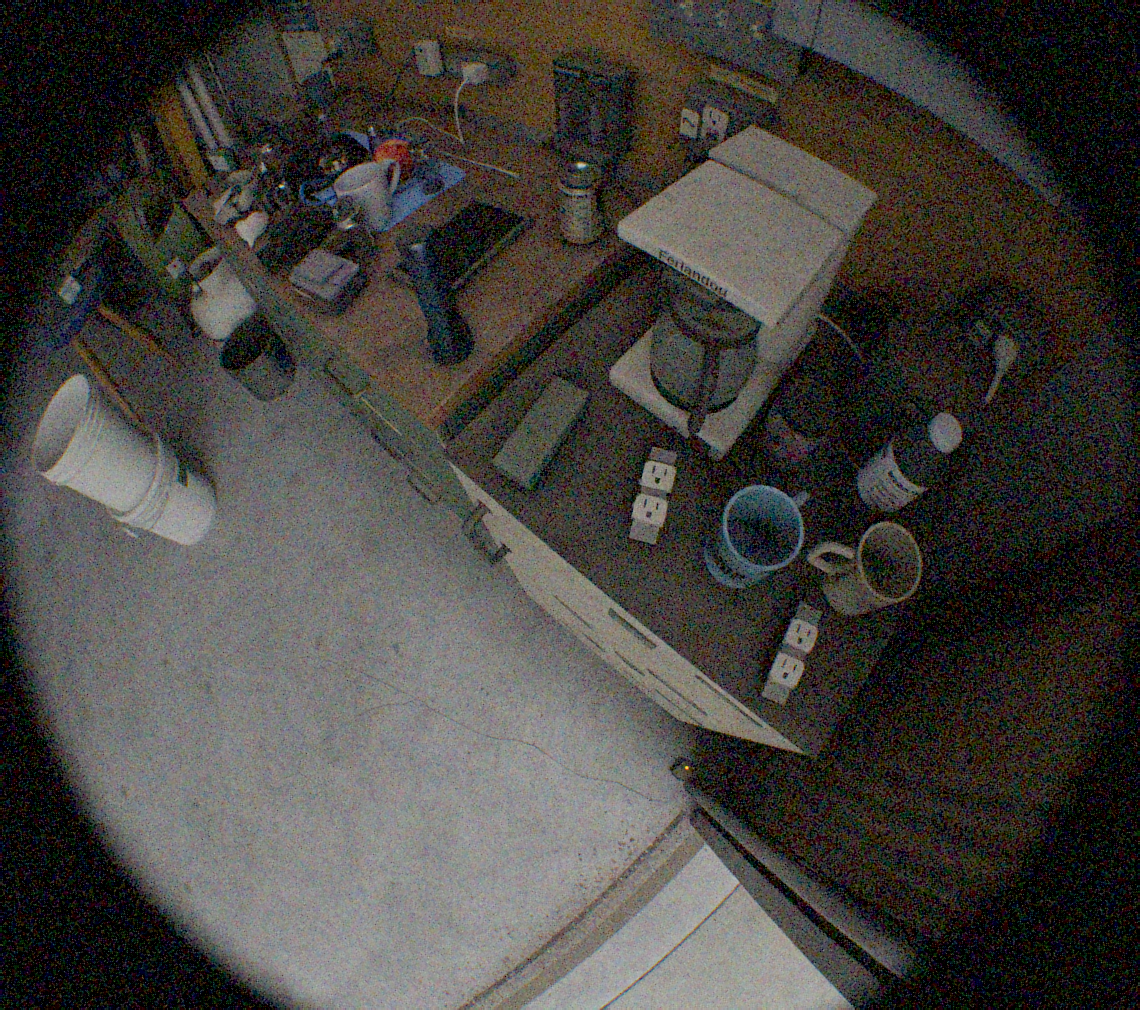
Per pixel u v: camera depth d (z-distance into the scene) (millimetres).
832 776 785
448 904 1129
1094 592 474
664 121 630
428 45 662
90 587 1456
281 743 1291
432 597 1450
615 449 602
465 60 691
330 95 965
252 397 1717
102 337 1955
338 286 653
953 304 526
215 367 1785
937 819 438
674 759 1279
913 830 465
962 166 371
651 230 379
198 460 1633
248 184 794
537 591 1114
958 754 496
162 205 1038
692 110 523
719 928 1080
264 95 1368
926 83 263
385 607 1441
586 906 1129
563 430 575
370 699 1347
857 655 510
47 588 1449
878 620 522
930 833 429
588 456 599
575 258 710
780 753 1091
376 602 1446
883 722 762
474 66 669
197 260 1432
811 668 508
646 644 605
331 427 1653
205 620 1422
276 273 738
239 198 792
